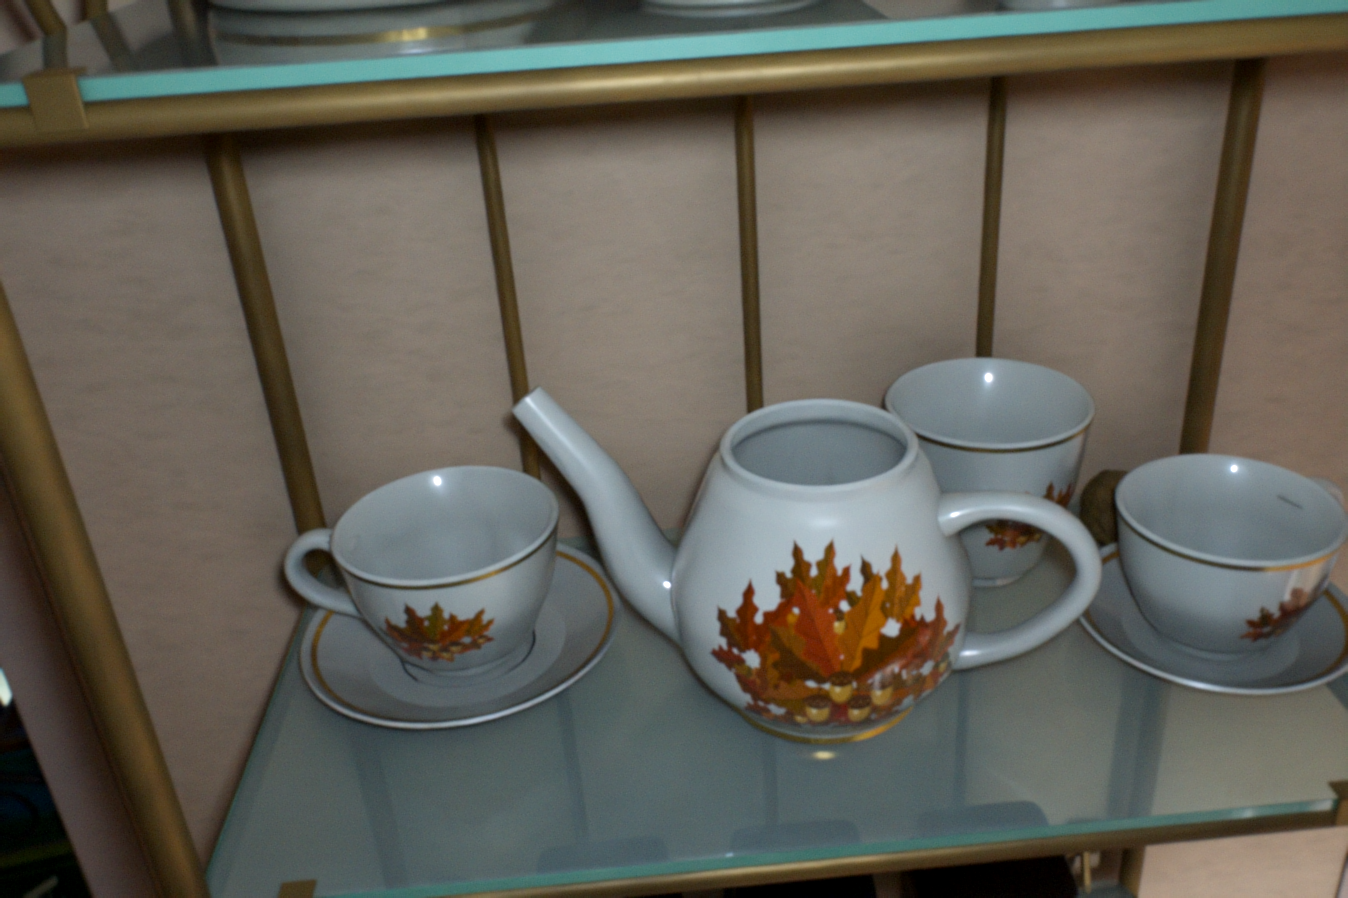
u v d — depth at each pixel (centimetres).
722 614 35.7
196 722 54.7
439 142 43.6
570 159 44.3
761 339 48.1
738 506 35.3
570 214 45.2
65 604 28.7
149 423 47.8
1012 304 48.2
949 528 36.1
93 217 44.0
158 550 50.5
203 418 47.9
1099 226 47.0
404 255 45.5
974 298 48.0
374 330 46.7
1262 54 25.1
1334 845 63.7
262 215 44.4
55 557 28.1
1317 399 51.2
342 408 48.1
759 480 34.9
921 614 35.2
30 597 50.8
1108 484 45.9
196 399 47.5
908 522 35.0
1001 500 35.7
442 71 24.0
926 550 35.4
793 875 34.8
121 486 49.0
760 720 38.4
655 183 44.9
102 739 54.7
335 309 46.2
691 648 37.6
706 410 49.4
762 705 36.2
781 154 44.8
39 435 26.9
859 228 46.3
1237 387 50.7
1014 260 47.3
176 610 51.9
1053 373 45.4
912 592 35.0
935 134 44.8
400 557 43.6
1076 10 24.4
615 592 43.7
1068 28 24.5
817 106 44.0
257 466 49.0
